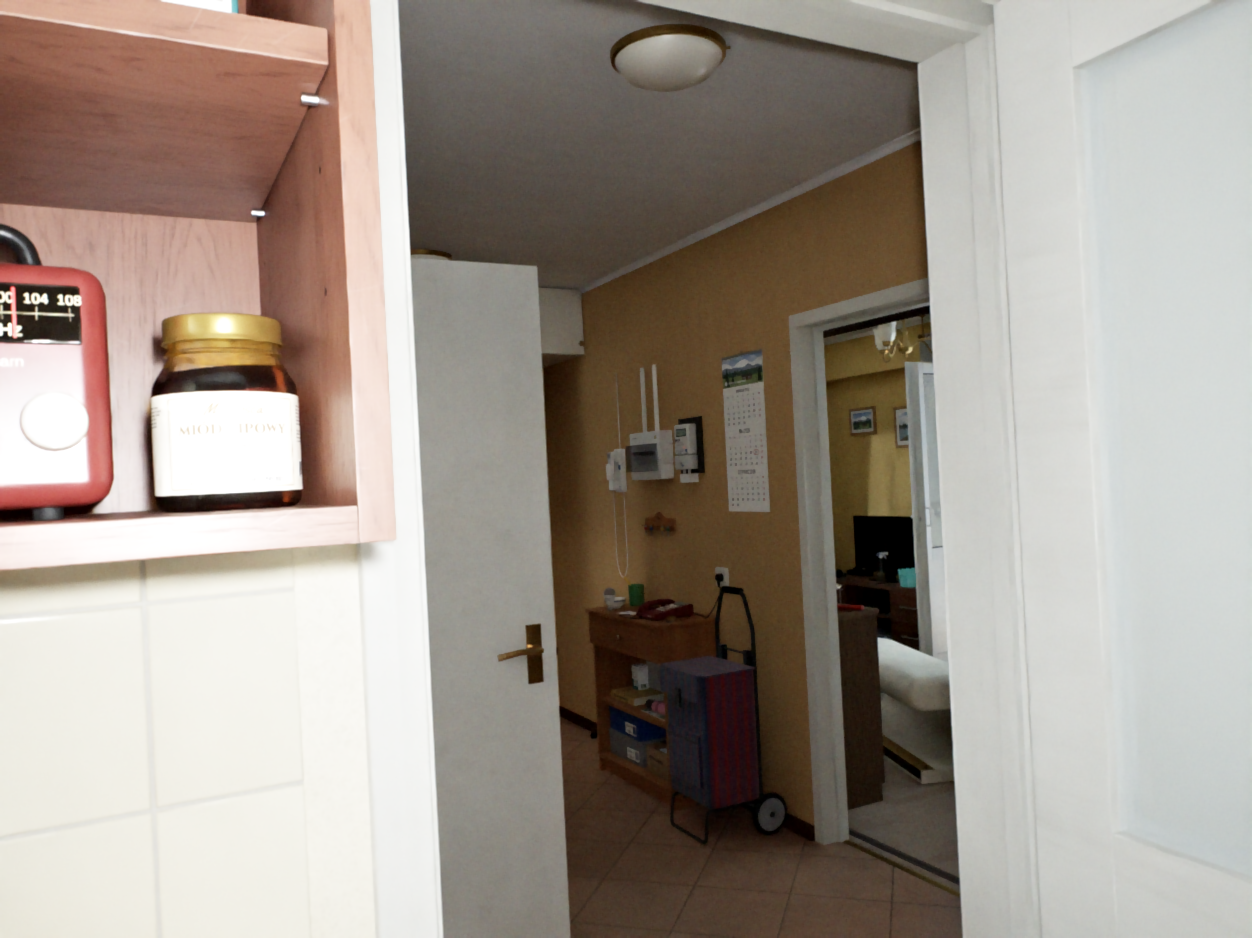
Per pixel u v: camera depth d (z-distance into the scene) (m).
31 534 0.387
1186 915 0.976
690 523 4.344
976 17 1.185
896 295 3.129
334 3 0.451
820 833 3.597
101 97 0.485
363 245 0.454
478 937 2.305
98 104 0.493
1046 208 1.092
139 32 0.422
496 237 4.063
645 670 4.608
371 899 0.773
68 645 0.672
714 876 3.361
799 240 3.569
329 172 0.475
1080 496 1.068
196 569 0.713
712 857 3.527
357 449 0.450
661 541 4.587
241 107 0.506
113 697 0.685
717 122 2.851
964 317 1.264
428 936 0.784
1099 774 1.061
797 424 3.617
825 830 3.590
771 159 3.218
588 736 5.258
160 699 0.699
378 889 0.764
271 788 0.735
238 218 0.709
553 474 5.709
